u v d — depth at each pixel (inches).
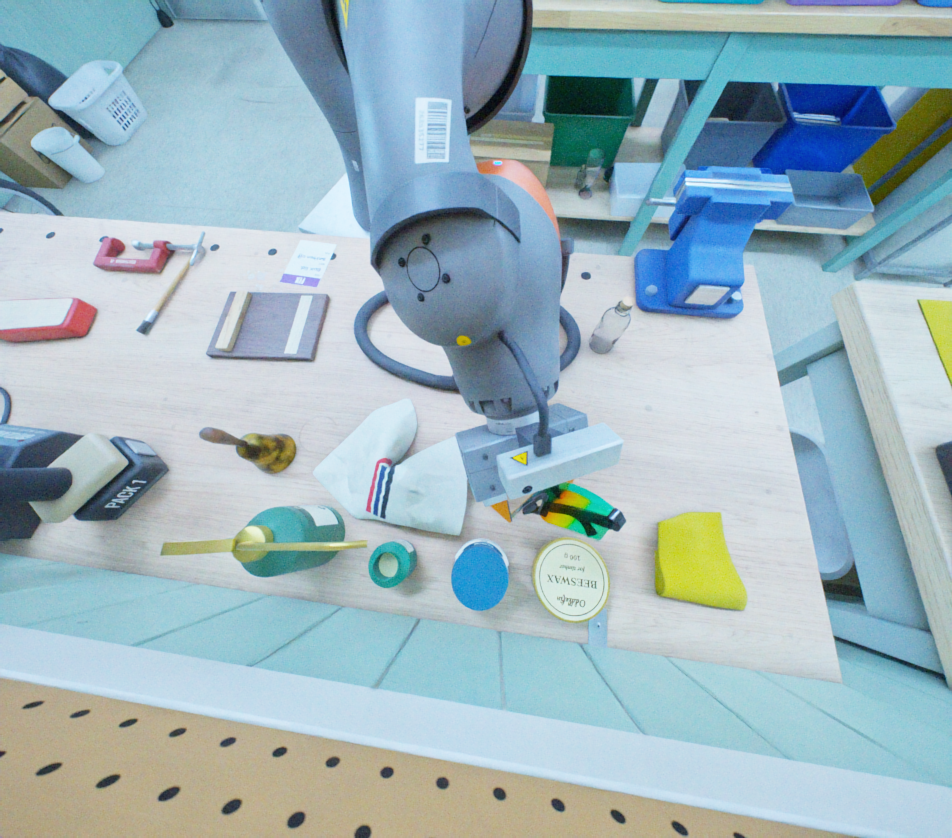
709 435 16.35
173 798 4.16
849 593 44.10
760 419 16.57
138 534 15.50
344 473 15.82
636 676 11.05
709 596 13.18
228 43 99.14
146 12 99.72
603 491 15.56
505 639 12.84
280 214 72.72
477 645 11.91
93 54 88.90
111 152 82.26
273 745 5.21
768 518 14.92
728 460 15.89
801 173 56.34
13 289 21.07
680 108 58.24
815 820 5.92
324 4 7.10
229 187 76.36
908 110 56.66
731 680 11.73
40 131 73.41
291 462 16.51
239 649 9.44
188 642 9.47
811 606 13.67
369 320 19.40
